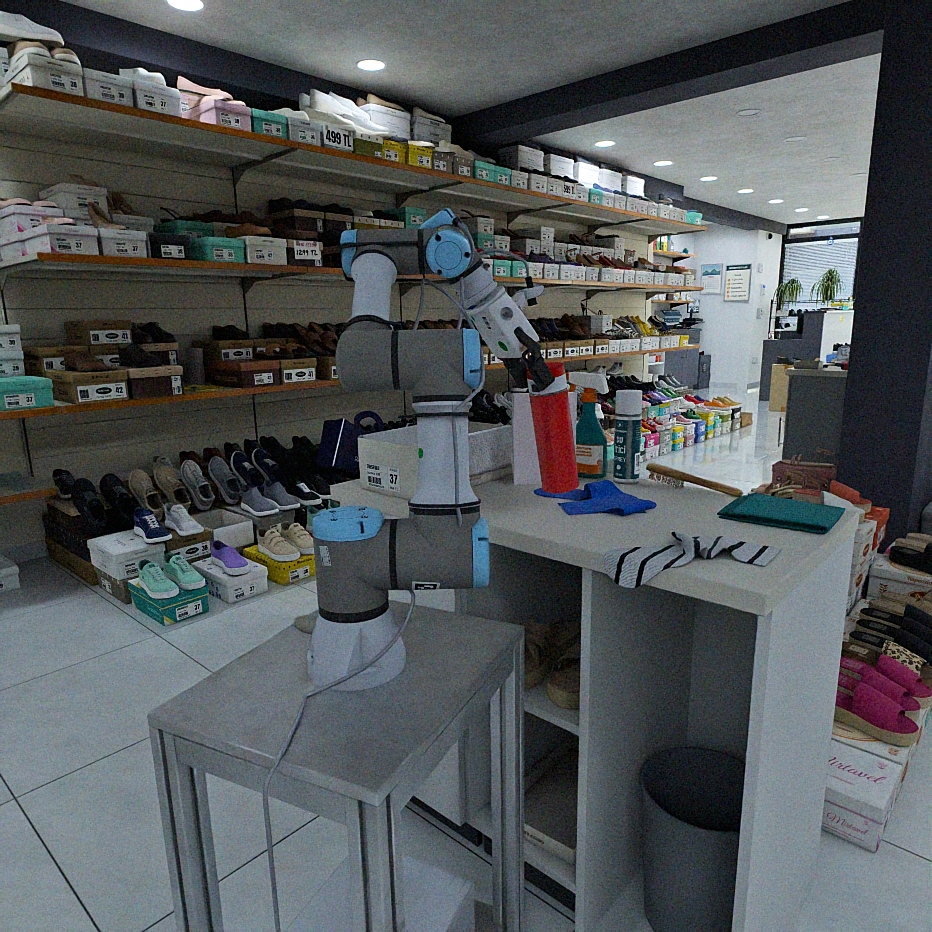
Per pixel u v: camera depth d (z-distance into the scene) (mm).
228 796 1589
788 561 931
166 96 2807
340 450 3490
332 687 818
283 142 3230
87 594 2805
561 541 1033
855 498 2330
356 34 3146
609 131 4877
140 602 2613
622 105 3795
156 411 3587
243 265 3164
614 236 6219
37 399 2619
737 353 10003
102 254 2728
